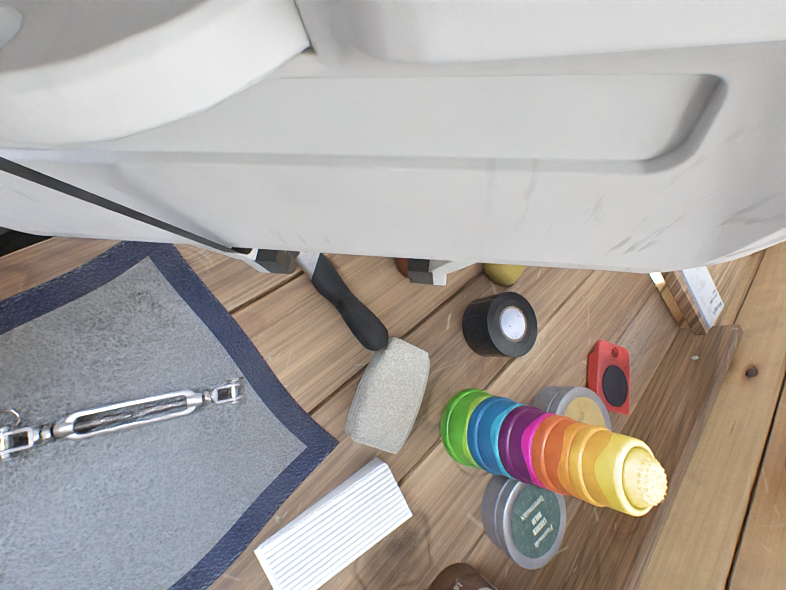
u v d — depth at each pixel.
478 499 0.391
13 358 0.238
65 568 0.233
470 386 0.412
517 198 0.055
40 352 0.245
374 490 0.315
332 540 0.298
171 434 0.272
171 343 0.282
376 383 0.318
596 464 0.235
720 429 0.465
